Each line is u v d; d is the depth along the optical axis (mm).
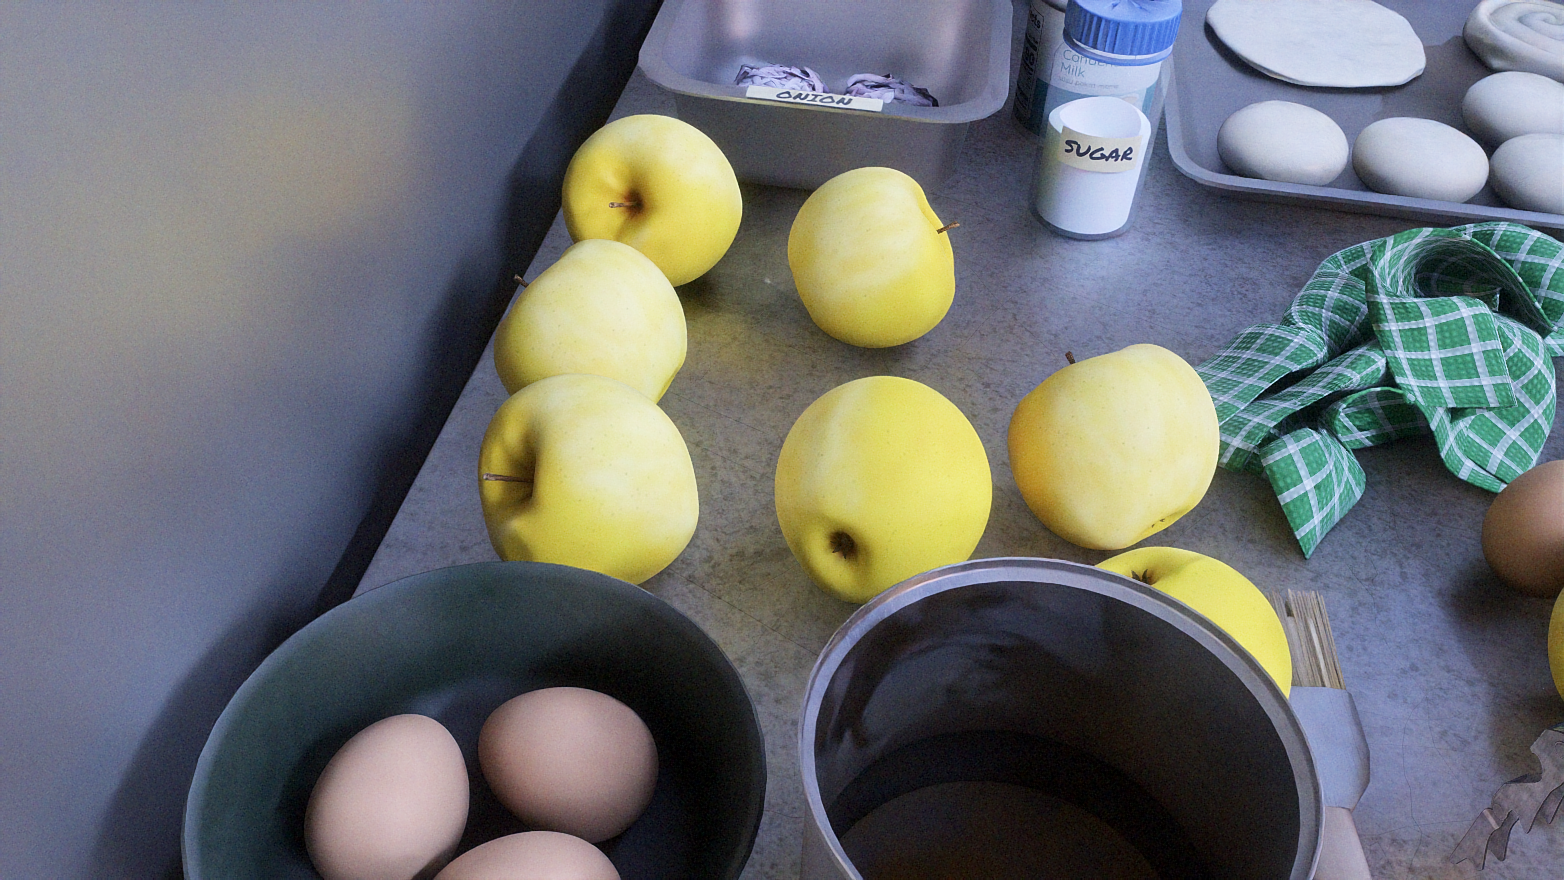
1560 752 382
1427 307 557
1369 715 474
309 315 474
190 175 388
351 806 371
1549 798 401
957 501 460
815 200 579
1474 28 847
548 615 430
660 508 460
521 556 461
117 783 395
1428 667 491
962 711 404
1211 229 697
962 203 704
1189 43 850
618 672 430
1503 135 755
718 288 640
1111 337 627
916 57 771
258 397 446
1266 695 343
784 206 694
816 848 325
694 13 724
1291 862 315
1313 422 585
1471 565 530
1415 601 515
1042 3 712
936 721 404
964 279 655
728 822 381
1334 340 592
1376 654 495
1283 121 720
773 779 444
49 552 349
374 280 525
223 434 427
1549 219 682
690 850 399
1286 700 337
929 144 663
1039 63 728
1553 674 461
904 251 558
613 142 594
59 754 365
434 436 613
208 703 442
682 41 701
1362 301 603
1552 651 459
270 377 453
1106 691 388
